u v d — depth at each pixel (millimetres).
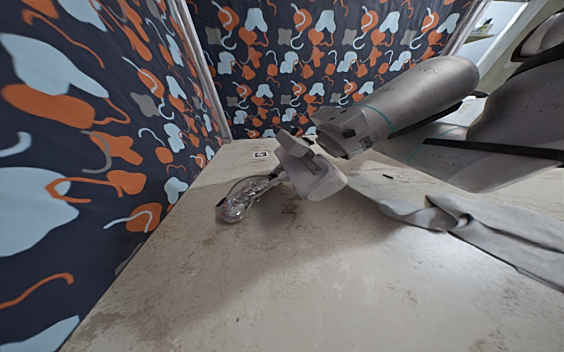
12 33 123
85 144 161
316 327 129
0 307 100
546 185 309
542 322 127
